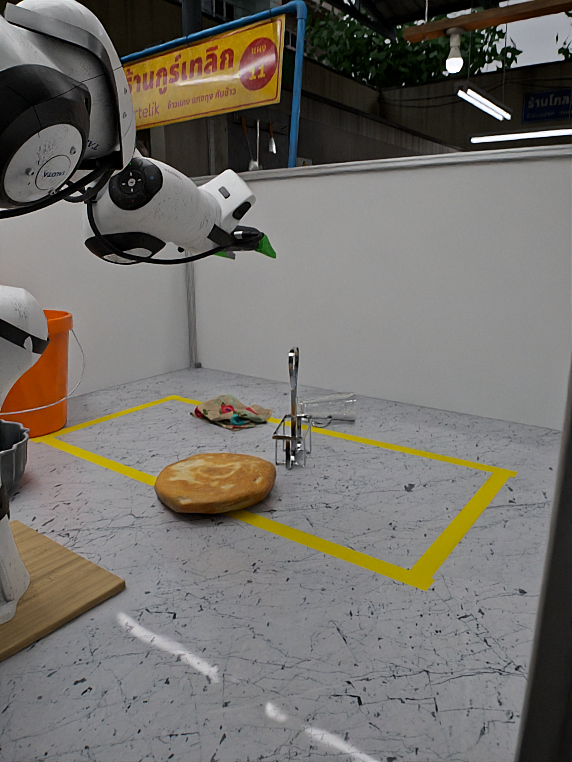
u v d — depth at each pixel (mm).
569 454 96
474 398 1429
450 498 978
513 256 1302
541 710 108
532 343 1317
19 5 426
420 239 1429
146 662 597
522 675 573
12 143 347
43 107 351
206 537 855
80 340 1624
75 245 1566
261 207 1705
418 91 7302
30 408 1260
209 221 765
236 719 524
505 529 870
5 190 374
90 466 1127
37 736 502
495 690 554
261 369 1836
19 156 357
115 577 730
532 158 1235
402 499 977
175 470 1010
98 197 738
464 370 1430
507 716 522
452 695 549
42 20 408
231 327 1877
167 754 486
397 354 1534
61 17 421
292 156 1906
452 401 1466
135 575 757
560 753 112
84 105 397
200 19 3102
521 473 1079
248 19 1969
